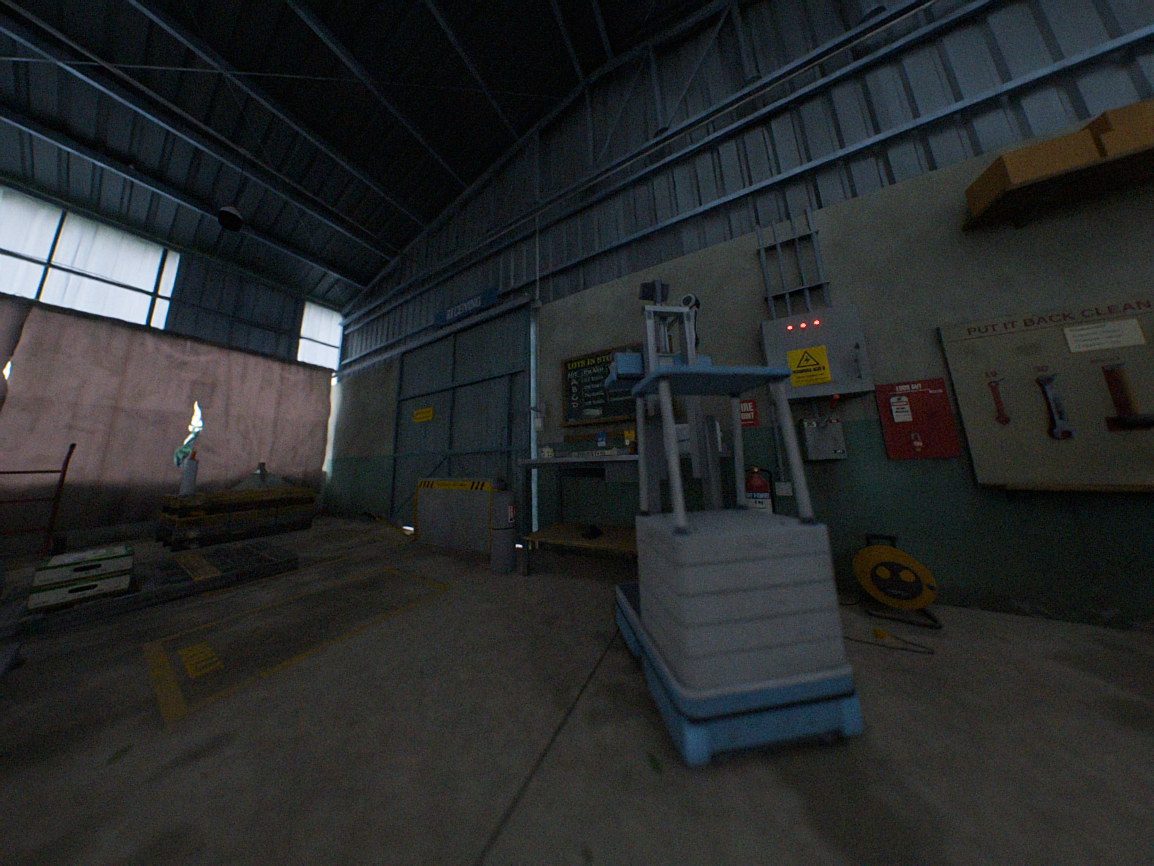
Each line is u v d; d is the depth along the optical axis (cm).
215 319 419.8
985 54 167.7
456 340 364.3
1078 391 127.0
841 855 54.0
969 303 150.2
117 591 158.8
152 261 371.8
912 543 150.7
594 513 245.7
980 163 153.7
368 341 526.2
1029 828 56.2
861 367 156.8
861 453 165.5
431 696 97.1
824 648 76.6
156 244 373.0
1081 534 124.3
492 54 288.1
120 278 348.6
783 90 221.4
